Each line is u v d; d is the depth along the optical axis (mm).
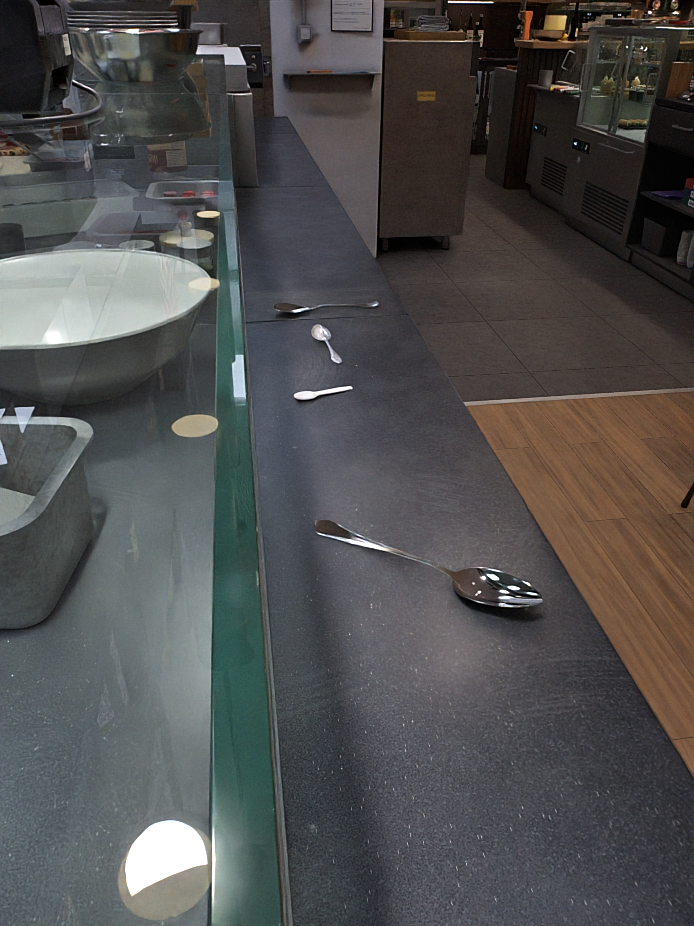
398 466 718
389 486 688
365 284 1195
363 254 1342
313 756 438
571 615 543
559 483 2342
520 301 3814
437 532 628
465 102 4133
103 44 934
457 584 563
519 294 3908
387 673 494
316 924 358
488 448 750
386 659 504
